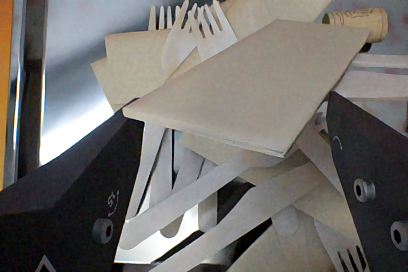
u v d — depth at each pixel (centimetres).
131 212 27.1
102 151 9.7
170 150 27.4
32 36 27.7
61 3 28.7
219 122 9.9
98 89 28.4
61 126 28.2
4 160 26.5
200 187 24.5
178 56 26.9
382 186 9.0
